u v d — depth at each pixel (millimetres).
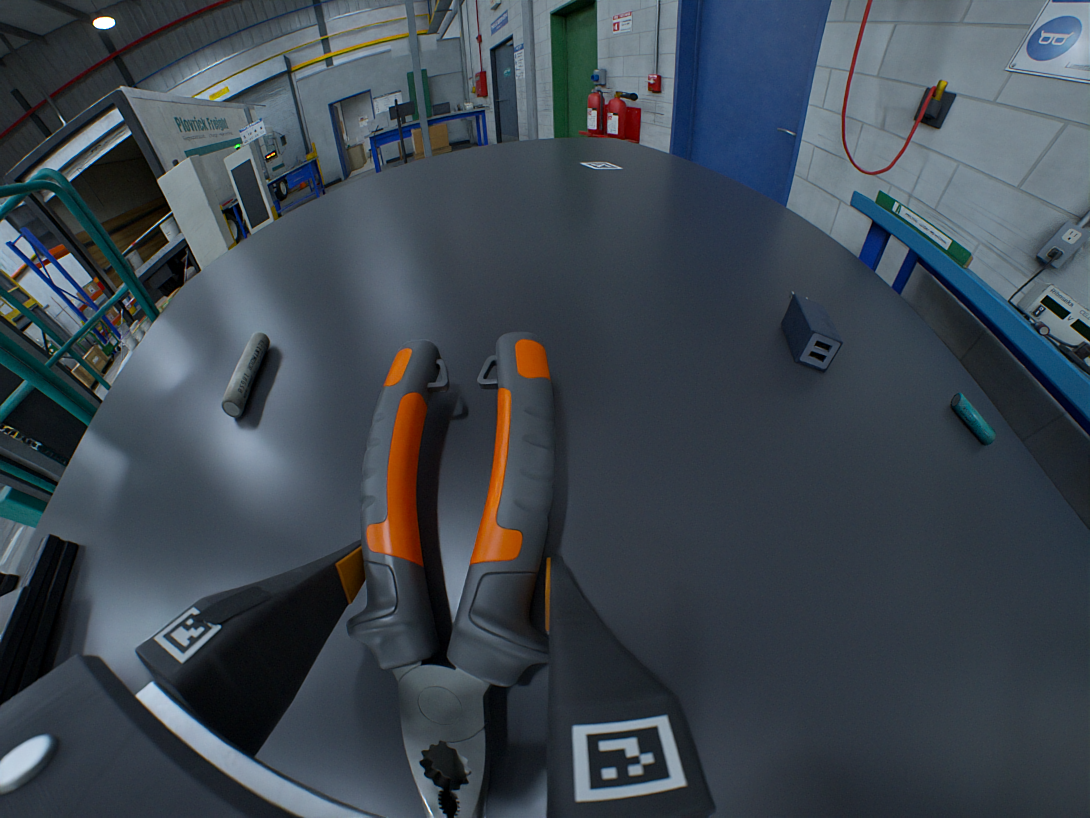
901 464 116
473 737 61
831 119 553
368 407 148
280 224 455
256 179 2255
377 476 101
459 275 210
